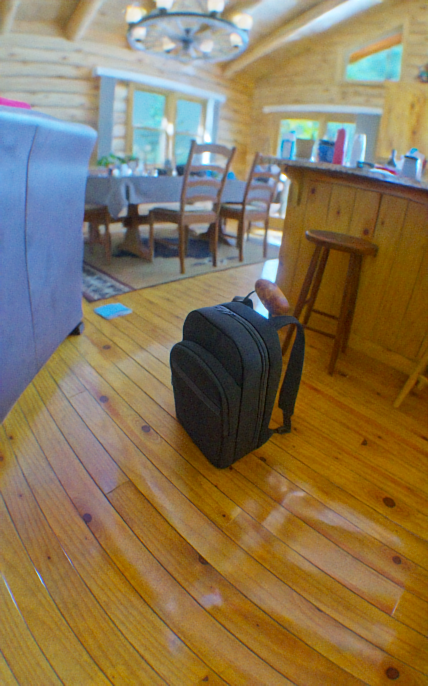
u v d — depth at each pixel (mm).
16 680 302
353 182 1314
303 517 763
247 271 2677
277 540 700
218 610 533
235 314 812
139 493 789
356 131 3475
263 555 662
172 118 3639
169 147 3869
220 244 3526
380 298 1439
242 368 725
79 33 2134
